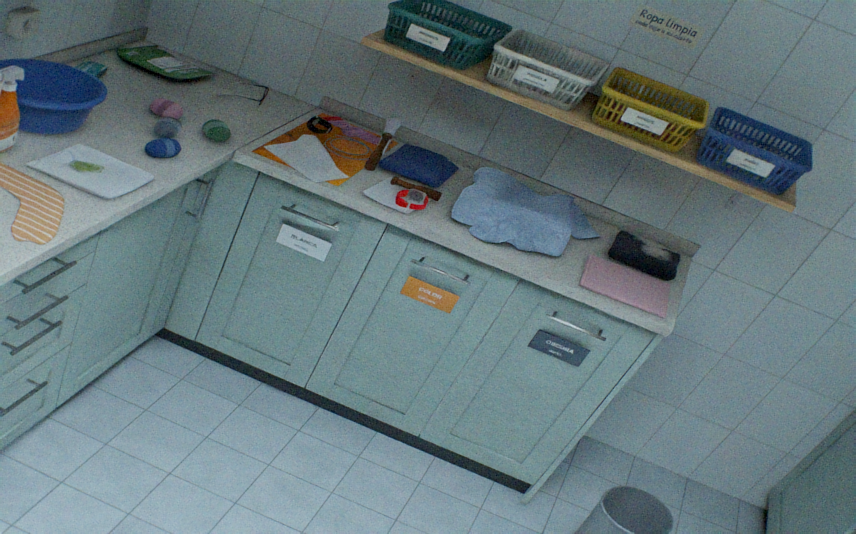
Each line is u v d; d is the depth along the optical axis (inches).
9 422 92.63
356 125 116.81
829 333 113.56
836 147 102.03
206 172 97.32
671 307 100.20
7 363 84.67
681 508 124.80
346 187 101.28
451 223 101.45
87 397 109.32
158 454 105.12
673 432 127.86
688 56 101.88
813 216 106.79
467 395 110.05
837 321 112.44
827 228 107.00
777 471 126.09
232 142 102.36
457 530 109.07
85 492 97.18
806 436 121.93
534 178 114.60
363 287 106.53
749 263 112.10
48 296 82.91
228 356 120.89
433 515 110.04
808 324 113.80
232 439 110.86
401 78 113.27
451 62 98.98
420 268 103.35
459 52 97.96
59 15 101.73
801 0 95.38
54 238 77.08
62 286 85.29
